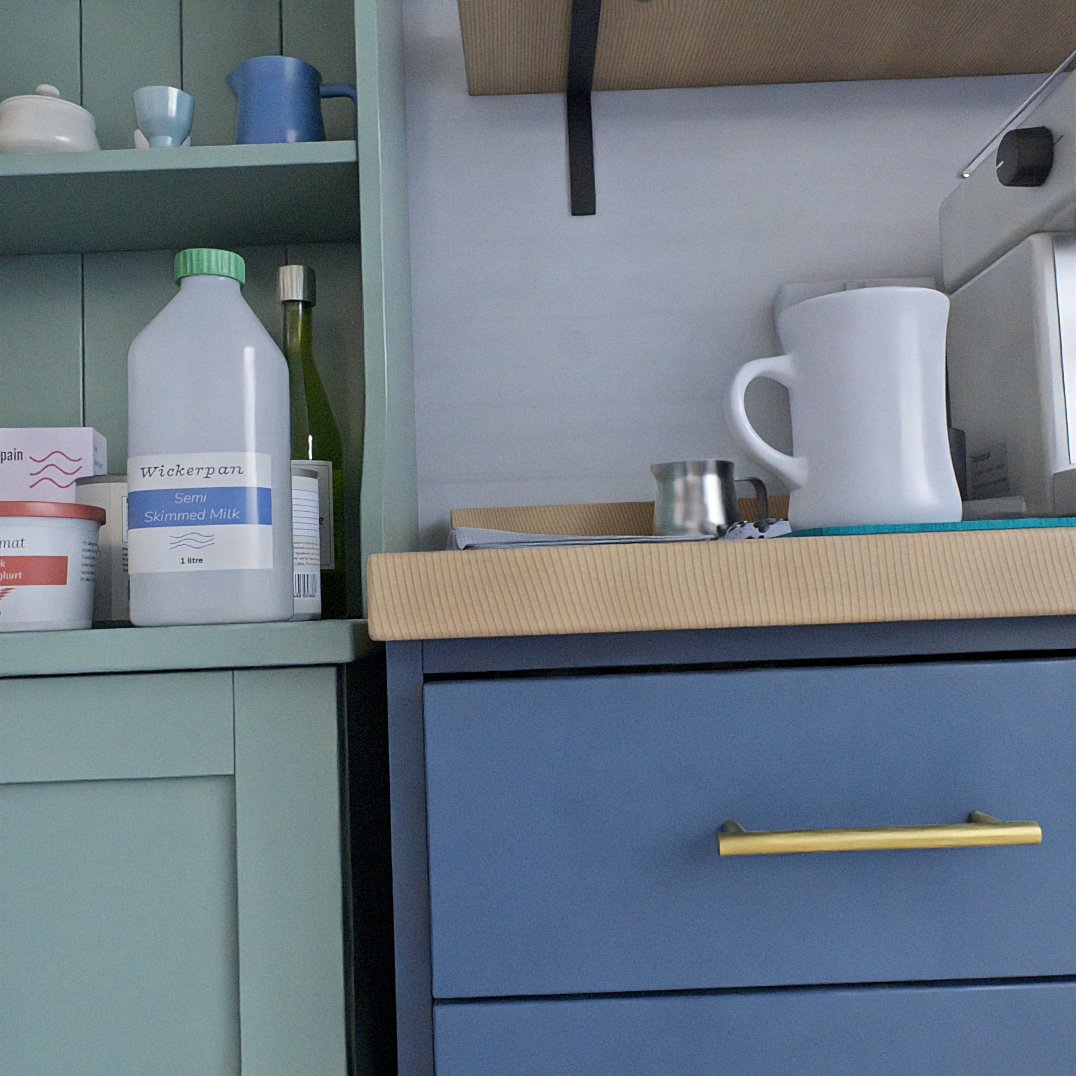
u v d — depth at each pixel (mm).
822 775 498
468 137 1051
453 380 1033
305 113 895
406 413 934
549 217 1044
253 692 557
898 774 498
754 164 1047
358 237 993
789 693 501
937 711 500
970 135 1048
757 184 1045
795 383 555
